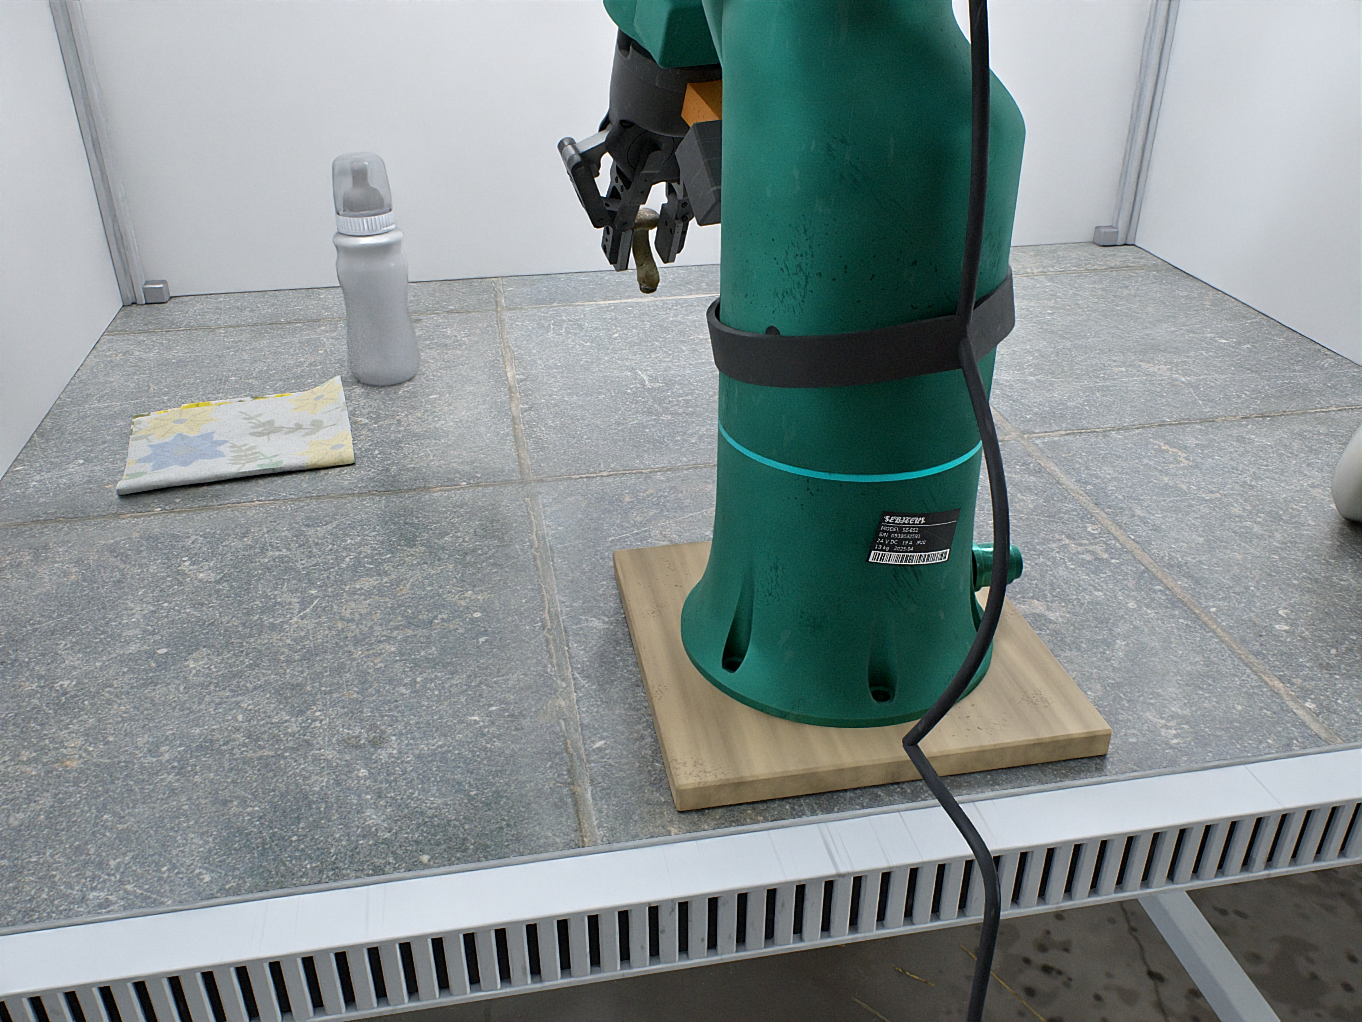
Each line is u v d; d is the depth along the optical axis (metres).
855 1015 1.388
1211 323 1.054
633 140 0.711
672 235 0.791
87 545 0.717
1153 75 1.185
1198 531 0.726
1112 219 1.275
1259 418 0.874
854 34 0.419
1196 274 1.168
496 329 1.048
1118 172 1.250
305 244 1.132
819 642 0.534
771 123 0.443
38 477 0.797
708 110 0.642
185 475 0.778
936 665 0.546
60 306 0.940
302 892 0.478
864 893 0.496
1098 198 1.260
